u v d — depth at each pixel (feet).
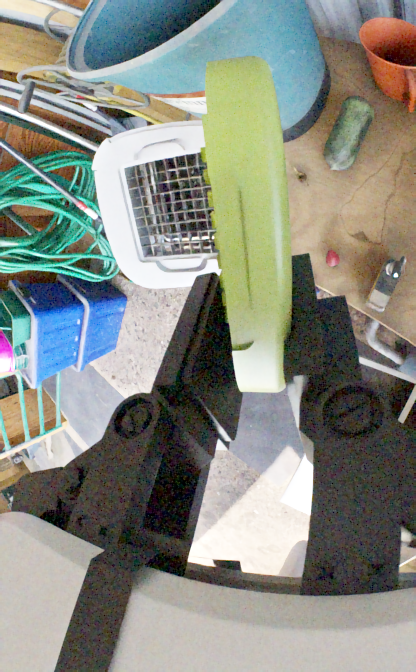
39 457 14.673
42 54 1.645
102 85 1.540
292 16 0.536
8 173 3.095
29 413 9.475
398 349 1.805
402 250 1.193
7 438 7.376
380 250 1.261
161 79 0.727
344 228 1.343
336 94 1.132
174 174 0.510
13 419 8.874
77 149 5.020
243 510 5.973
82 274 5.218
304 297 0.181
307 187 1.397
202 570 0.170
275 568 5.860
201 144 0.325
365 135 1.089
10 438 8.196
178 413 0.185
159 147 0.344
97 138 5.110
